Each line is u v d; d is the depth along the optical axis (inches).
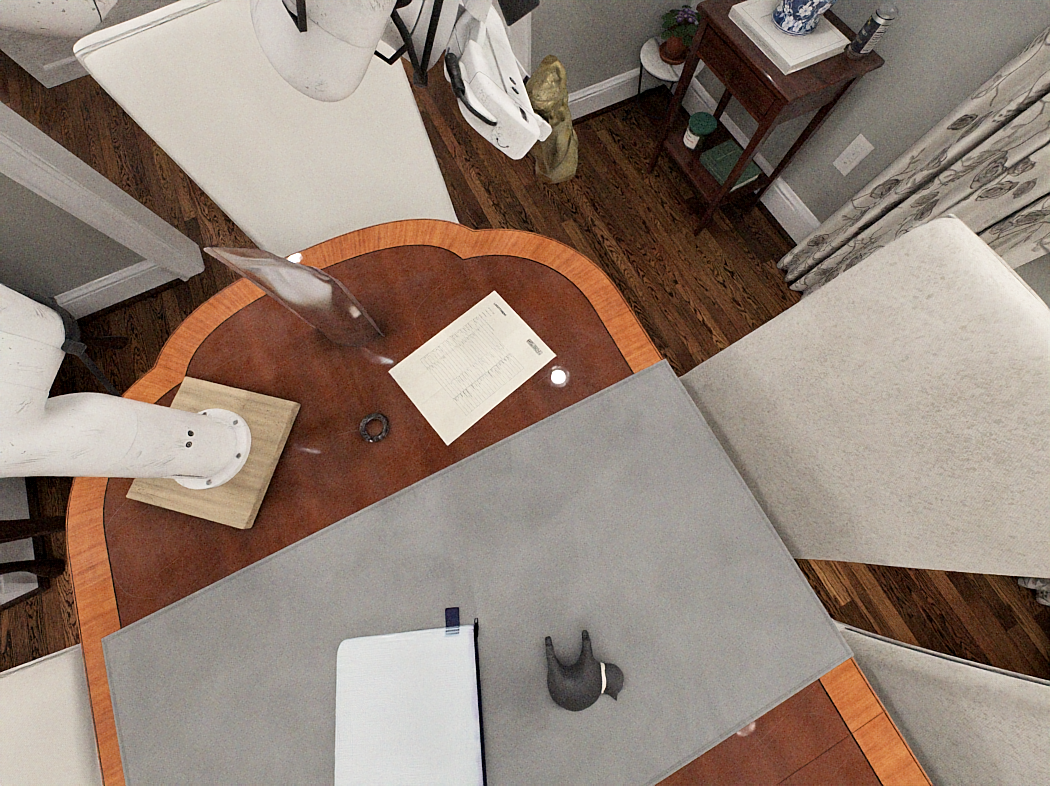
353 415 22.98
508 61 14.16
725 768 17.98
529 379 23.51
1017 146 31.86
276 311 24.99
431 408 23.05
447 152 66.50
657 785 17.83
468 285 25.39
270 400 22.57
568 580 20.31
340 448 22.43
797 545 28.46
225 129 24.81
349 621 19.86
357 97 27.15
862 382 20.50
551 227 61.91
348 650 19.39
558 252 26.03
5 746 16.89
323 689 19.02
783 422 25.60
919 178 38.05
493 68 13.09
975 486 17.81
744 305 57.66
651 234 61.36
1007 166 32.22
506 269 25.70
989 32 33.60
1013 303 15.31
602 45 57.94
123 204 48.82
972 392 16.80
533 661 19.28
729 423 29.77
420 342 24.27
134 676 19.24
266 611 20.03
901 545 21.82
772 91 39.47
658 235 61.29
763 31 39.49
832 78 38.81
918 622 45.61
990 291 15.59
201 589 20.35
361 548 20.86
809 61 38.96
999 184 33.29
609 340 24.18
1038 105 29.39
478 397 23.21
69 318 13.43
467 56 12.42
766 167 58.95
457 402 23.13
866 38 37.48
